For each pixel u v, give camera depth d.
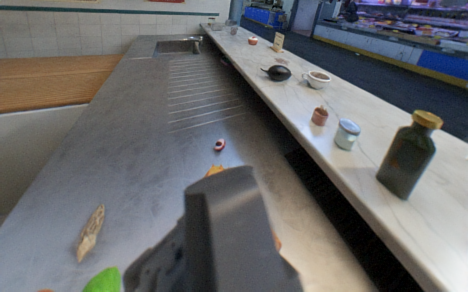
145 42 1.365
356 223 0.337
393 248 0.231
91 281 0.229
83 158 0.419
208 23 1.652
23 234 0.287
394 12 4.206
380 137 0.405
